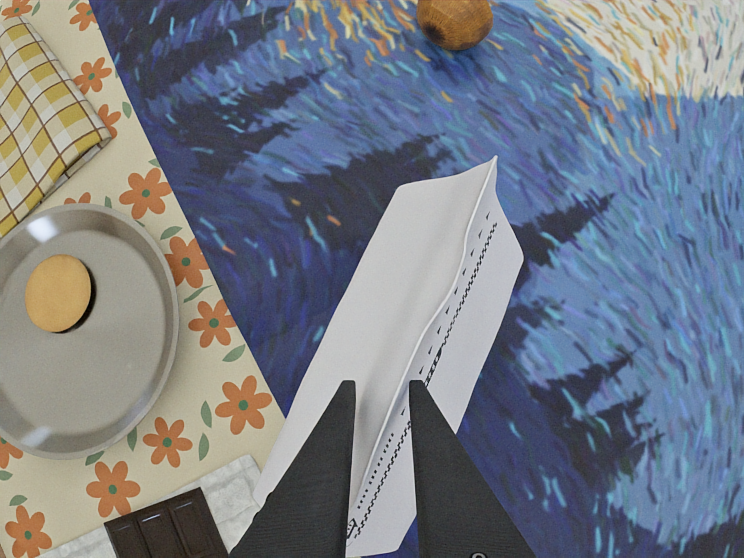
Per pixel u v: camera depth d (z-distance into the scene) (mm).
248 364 348
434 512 107
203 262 367
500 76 389
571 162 369
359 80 394
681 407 323
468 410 330
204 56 409
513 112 380
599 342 337
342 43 403
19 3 444
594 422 325
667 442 319
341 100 391
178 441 338
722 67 376
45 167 381
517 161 369
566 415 328
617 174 364
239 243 367
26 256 373
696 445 317
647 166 364
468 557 95
